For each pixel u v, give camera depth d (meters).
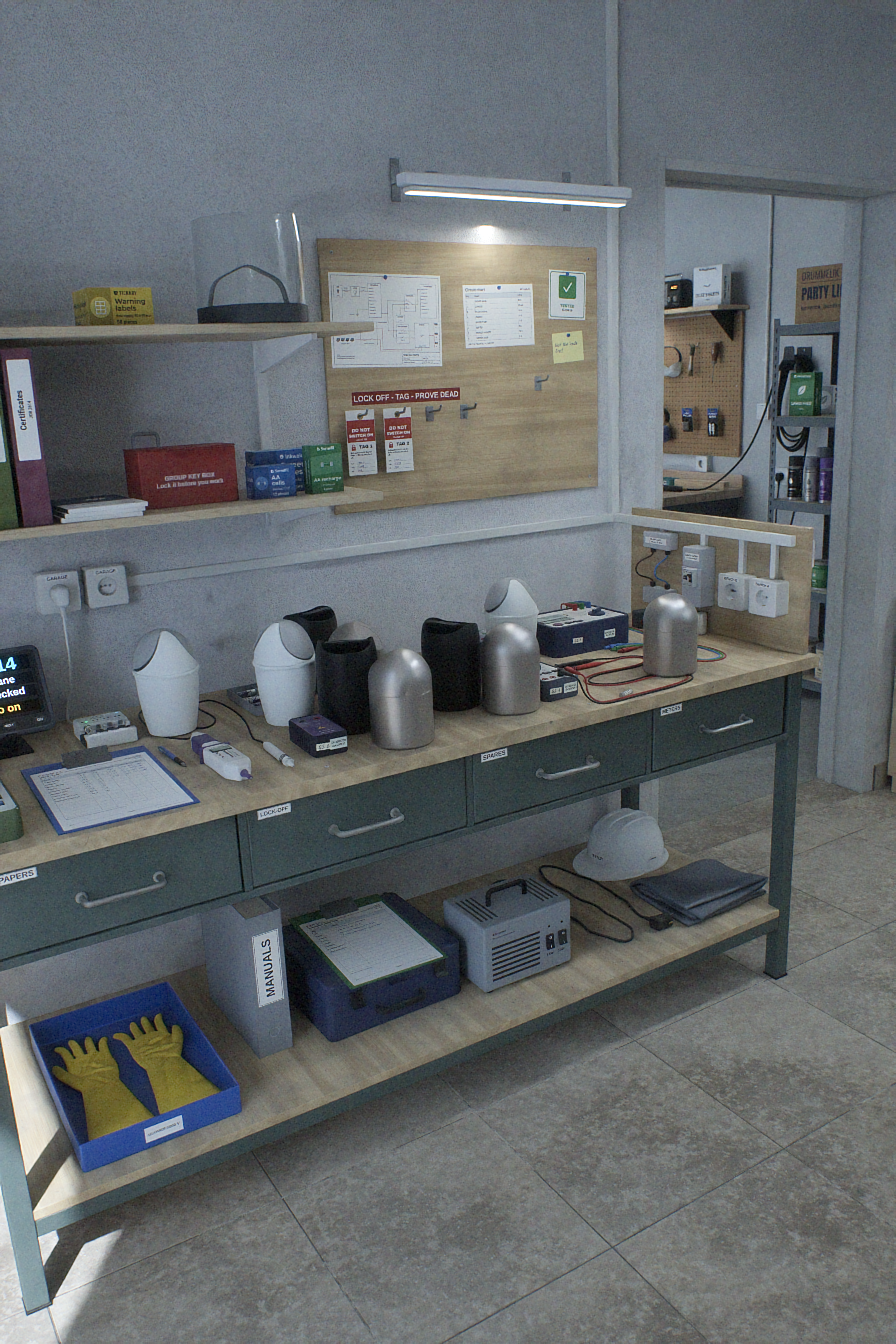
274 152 2.274
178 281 2.225
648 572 2.897
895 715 3.790
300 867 1.902
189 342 2.263
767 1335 1.698
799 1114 2.210
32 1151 1.905
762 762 4.204
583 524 2.904
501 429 2.708
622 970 2.418
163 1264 1.893
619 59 2.682
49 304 2.102
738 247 5.397
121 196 2.131
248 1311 1.788
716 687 2.325
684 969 2.775
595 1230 1.935
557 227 2.687
